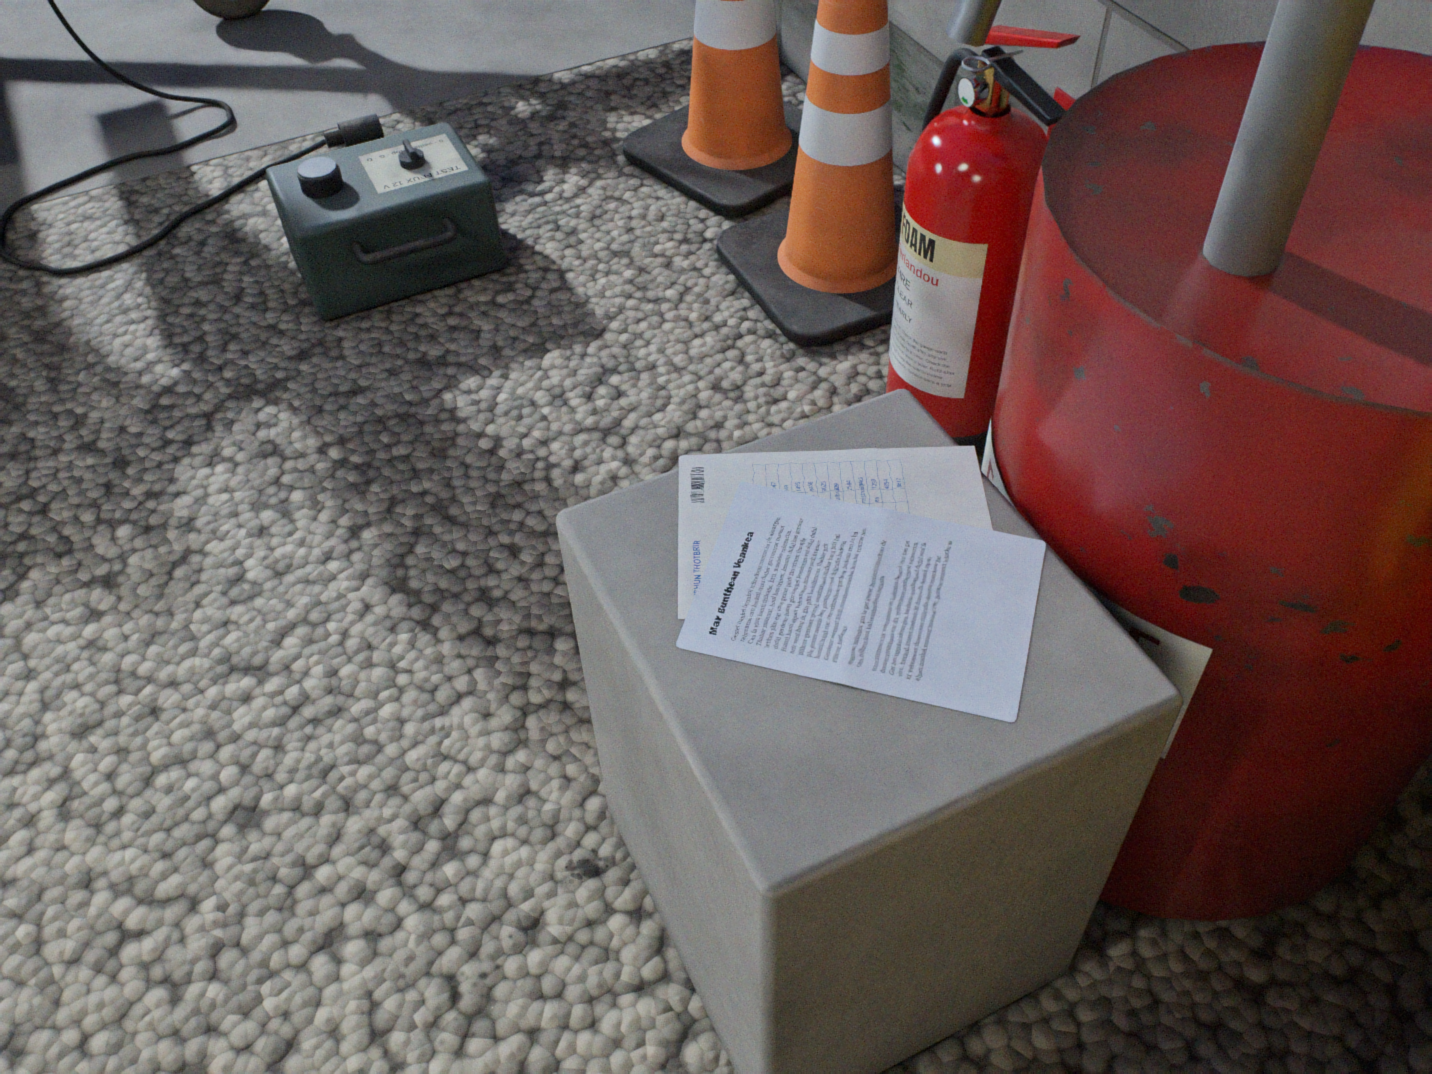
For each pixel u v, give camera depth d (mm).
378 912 1089
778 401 1523
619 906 1087
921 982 873
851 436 897
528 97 2034
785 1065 861
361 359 1596
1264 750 860
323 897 1099
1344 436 655
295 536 1391
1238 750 865
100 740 1216
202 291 1702
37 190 1881
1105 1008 1017
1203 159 810
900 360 1384
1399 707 824
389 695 1243
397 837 1137
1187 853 974
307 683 1256
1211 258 733
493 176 1877
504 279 1703
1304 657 782
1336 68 633
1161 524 761
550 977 1046
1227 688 823
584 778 1174
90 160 1934
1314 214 766
